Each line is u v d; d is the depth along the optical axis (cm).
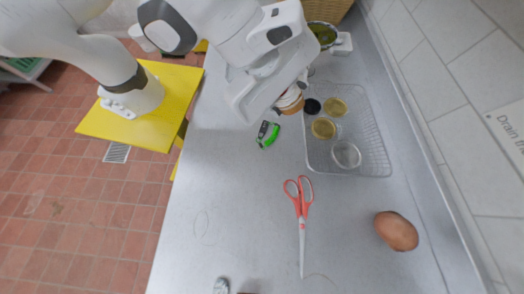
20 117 171.6
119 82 46.0
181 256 40.6
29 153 152.1
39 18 28.7
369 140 49.9
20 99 183.2
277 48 27.8
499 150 30.1
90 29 217.2
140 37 187.1
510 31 29.4
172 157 143.4
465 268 32.7
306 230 41.8
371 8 66.7
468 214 34.1
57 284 107.4
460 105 36.2
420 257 38.3
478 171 32.8
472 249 32.6
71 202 130.4
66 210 127.8
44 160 148.0
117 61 42.5
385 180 46.3
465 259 32.8
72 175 140.5
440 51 40.6
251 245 40.9
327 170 48.3
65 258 113.6
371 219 42.2
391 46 55.8
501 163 29.8
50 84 191.6
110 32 218.9
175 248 41.4
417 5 47.1
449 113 38.2
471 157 34.0
